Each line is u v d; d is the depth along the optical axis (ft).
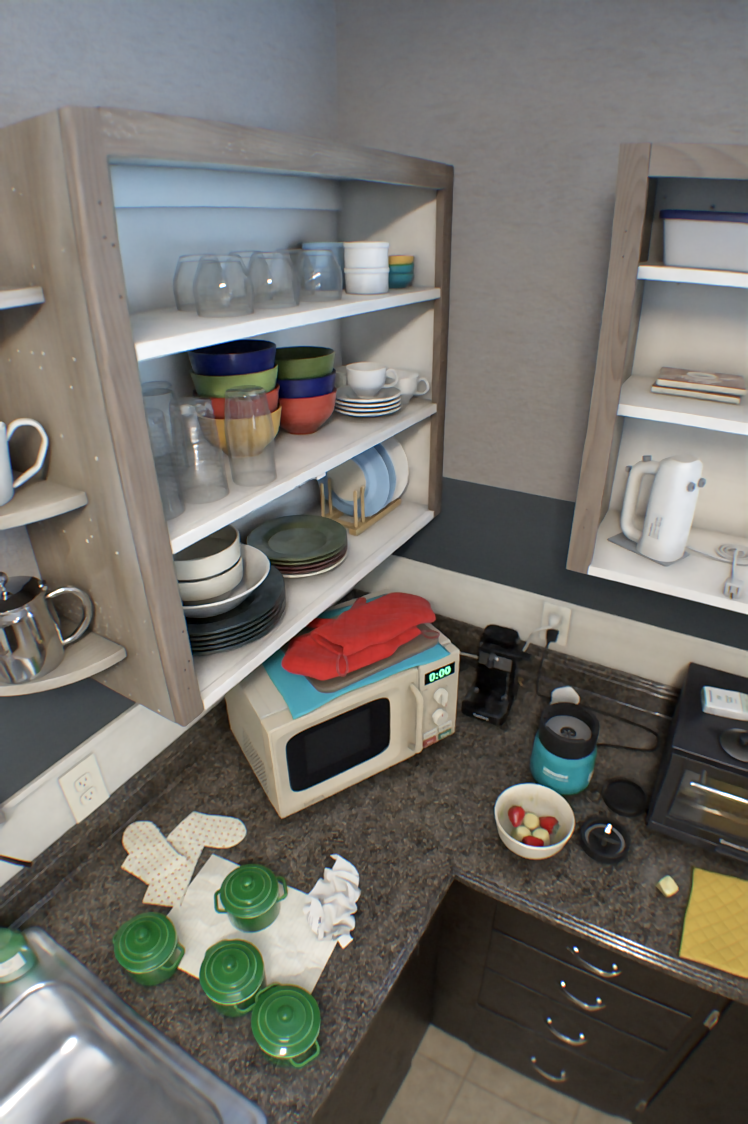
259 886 3.273
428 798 4.102
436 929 4.145
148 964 2.882
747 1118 3.421
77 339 2.115
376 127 4.059
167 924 3.075
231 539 3.494
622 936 3.194
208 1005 2.890
